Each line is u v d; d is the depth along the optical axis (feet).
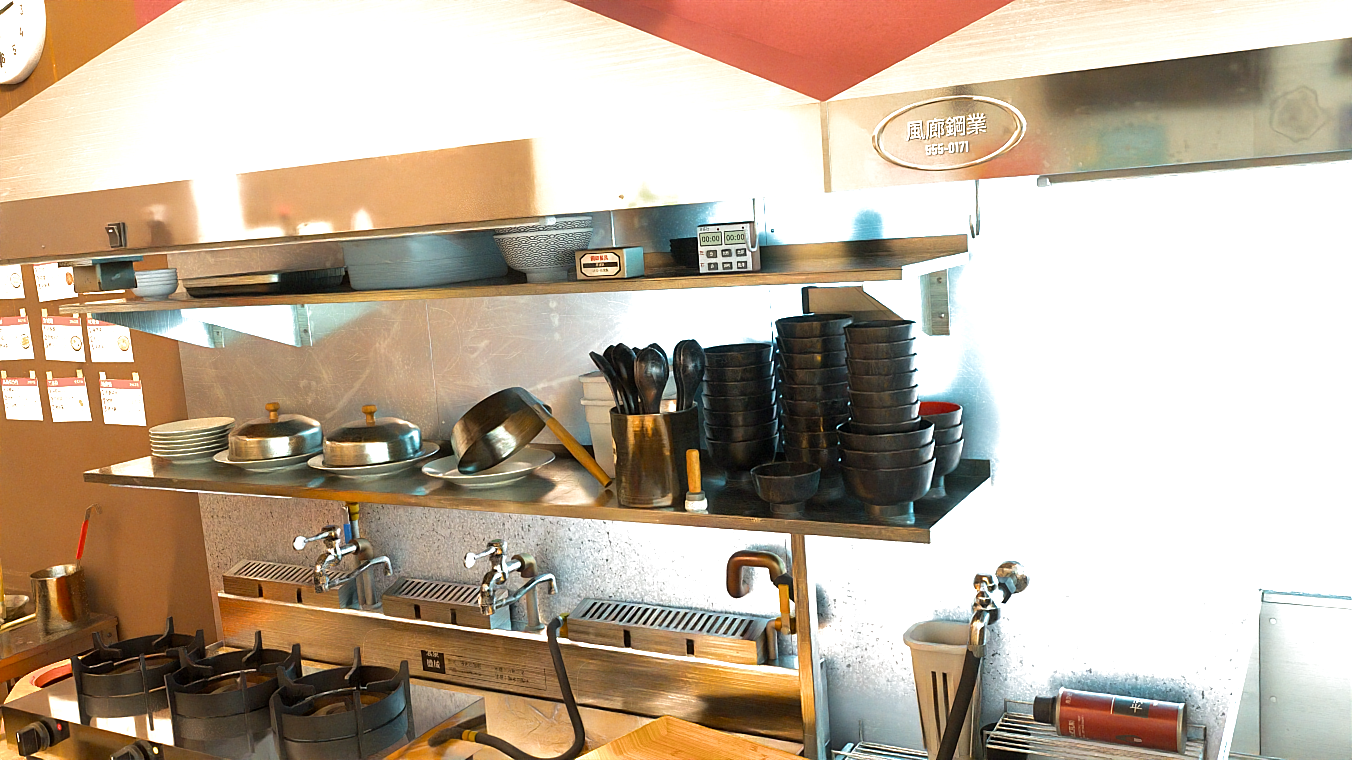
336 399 7.863
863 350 5.045
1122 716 5.342
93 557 9.482
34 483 9.724
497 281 6.234
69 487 9.495
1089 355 5.444
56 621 9.146
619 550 6.922
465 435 6.268
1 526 10.059
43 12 8.708
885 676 6.205
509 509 6.017
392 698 6.058
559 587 7.184
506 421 6.767
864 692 6.280
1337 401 4.978
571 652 6.940
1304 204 4.925
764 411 5.959
